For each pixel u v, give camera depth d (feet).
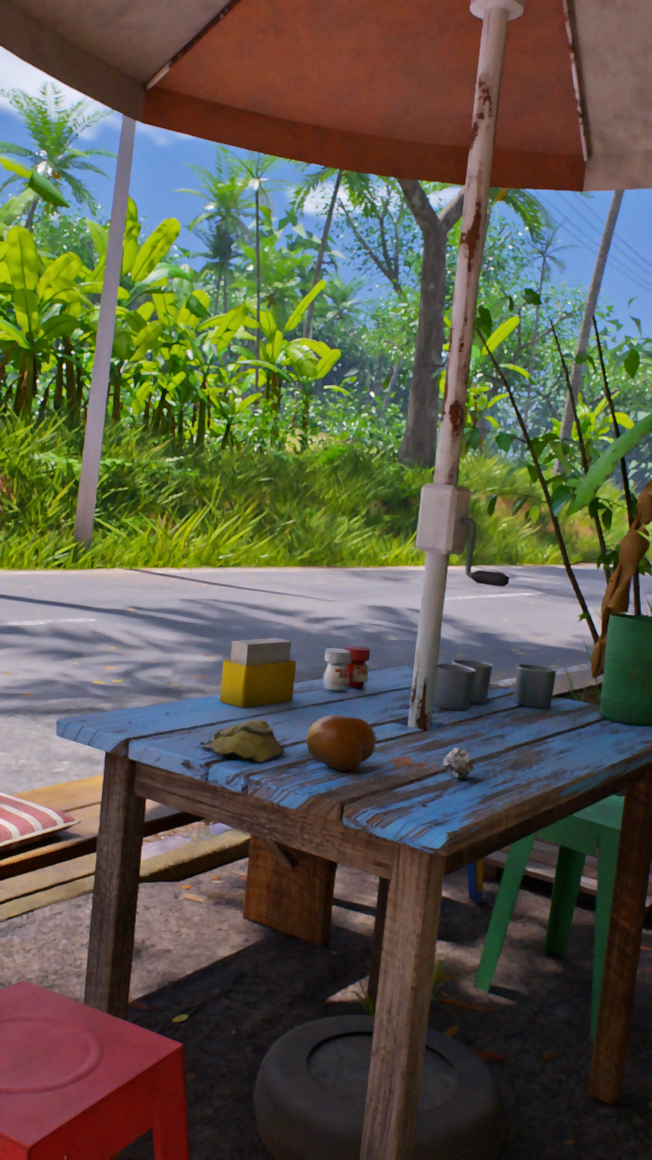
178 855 9.948
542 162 8.987
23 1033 4.162
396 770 4.957
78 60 7.574
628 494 14.897
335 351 99.707
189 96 8.468
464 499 5.871
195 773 4.789
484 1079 6.170
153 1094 4.045
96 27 7.384
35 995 4.464
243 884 9.860
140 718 5.476
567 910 8.925
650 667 6.544
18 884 8.851
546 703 6.832
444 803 4.502
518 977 8.496
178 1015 7.376
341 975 8.224
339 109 8.465
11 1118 3.623
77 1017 4.322
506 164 8.939
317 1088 5.924
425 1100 5.964
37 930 8.192
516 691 6.894
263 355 101.375
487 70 5.694
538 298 17.889
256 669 5.995
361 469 64.998
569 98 8.383
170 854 9.972
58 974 7.730
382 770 4.932
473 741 5.707
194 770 4.791
